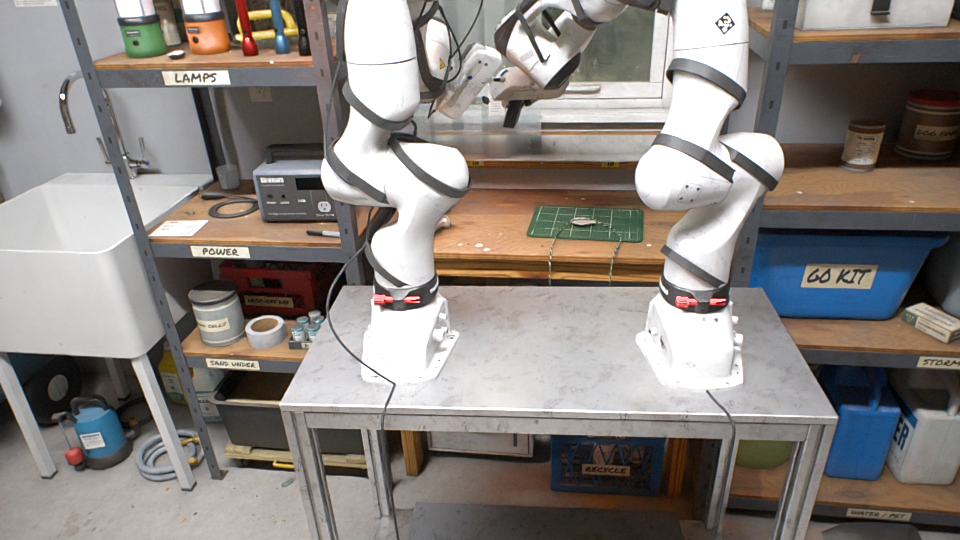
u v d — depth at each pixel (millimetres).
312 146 1732
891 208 1421
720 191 1047
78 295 1758
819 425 1059
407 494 2067
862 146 1578
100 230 2213
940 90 1681
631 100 1925
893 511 1815
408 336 1172
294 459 1199
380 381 1171
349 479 2133
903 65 1737
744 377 1147
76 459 2163
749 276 1540
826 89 1792
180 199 1987
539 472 2124
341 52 1038
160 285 1808
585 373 1176
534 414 1100
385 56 994
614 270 1672
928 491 1848
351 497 2066
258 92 2027
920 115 1632
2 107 2190
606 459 2041
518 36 1364
